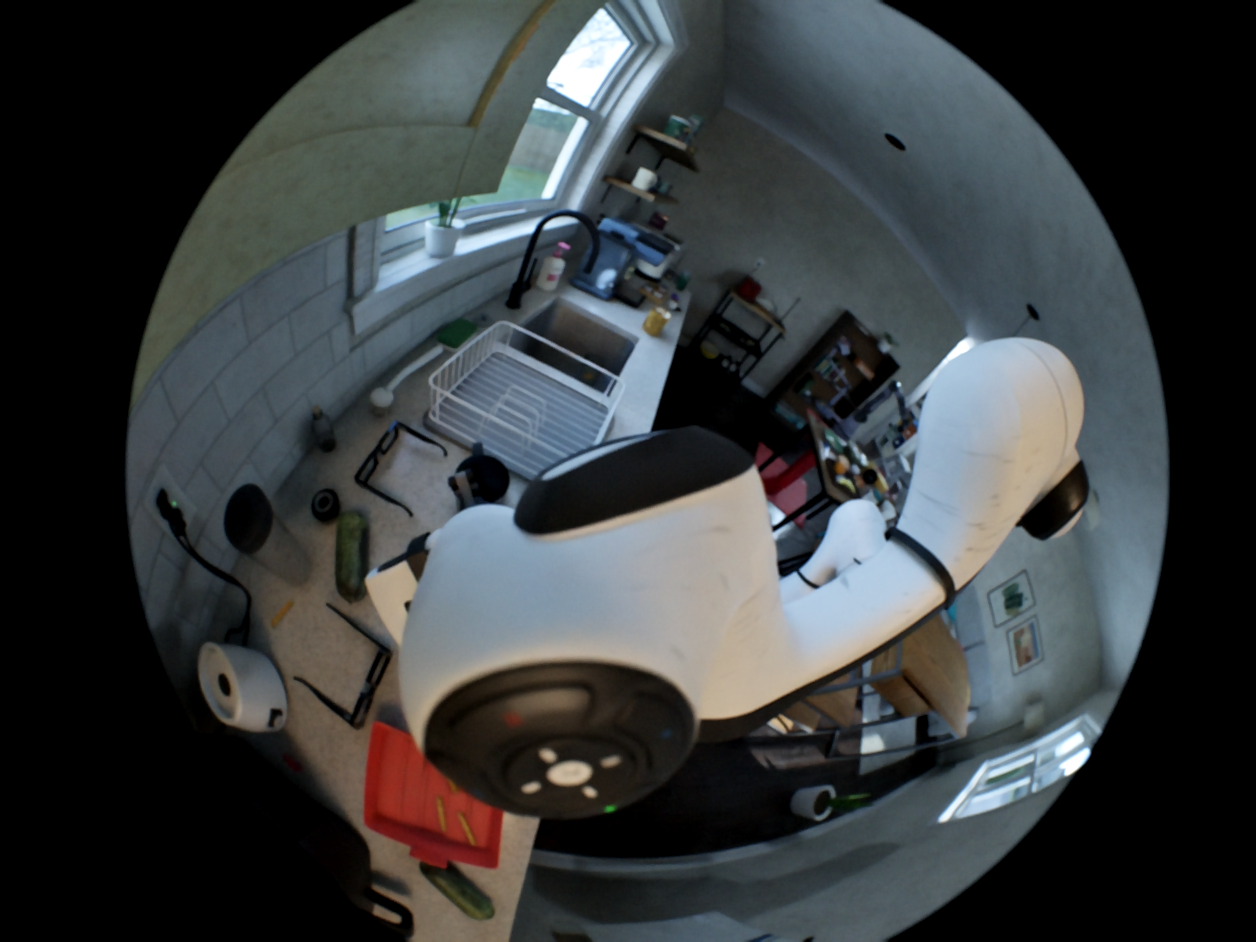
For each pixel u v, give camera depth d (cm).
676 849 78.4
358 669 27.5
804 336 298.9
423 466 50.3
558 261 96.1
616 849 72.0
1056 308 43.7
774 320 264.3
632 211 179.4
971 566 11.6
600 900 35.0
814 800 97.9
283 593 24.8
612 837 76.1
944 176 57.3
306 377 31.2
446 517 48.1
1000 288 90.6
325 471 38.6
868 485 189.5
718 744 123.2
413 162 8.7
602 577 7.9
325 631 27.1
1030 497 9.3
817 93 65.4
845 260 229.7
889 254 207.9
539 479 12.2
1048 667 92.7
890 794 123.2
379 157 6.4
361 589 31.9
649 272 153.8
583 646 5.7
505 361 74.3
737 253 255.7
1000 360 9.9
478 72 6.2
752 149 177.0
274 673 16.3
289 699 16.7
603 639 6.0
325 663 24.5
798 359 319.2
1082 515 70.8
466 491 25.9
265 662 15.6
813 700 107.9
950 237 104.7
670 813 91.9
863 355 290.9
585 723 5.2
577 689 5.2
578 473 11.0
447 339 65.6
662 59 47.8
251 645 16.0
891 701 82.5
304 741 14.3
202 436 10.7
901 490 307.8
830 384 300.2
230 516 13.9
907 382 295.6
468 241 59.0
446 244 48.2
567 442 69.6
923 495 15.5
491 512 17.0
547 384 76.7
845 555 44.0
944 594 12.5
